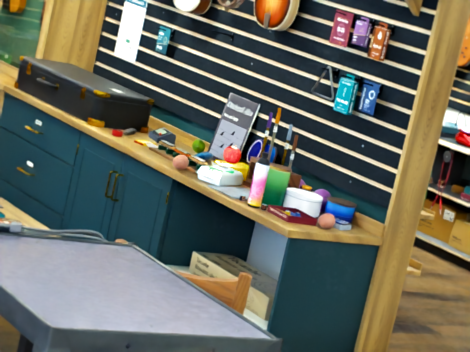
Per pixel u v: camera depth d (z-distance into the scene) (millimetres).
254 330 3055
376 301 5682
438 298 9095
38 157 6888
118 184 6307
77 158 6599
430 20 5531
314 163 6006
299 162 6085
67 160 6669
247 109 6382
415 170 5627
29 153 6962
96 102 6579
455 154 10967
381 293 5688
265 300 5564
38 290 2939
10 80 7392
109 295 3038
